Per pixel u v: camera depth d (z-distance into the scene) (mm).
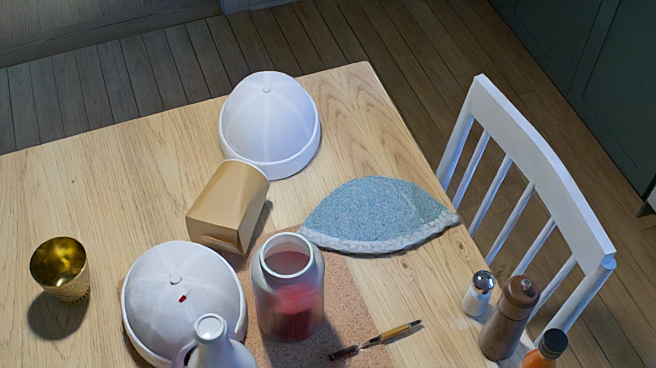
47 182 1149
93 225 1104
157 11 2554
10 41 2426
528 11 2325
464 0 2687
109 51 2419
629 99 1965
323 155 1216
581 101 2174
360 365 983
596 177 2188
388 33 2544
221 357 727
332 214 1135
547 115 2339
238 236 1036
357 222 1120
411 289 1066
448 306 1052
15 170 1161
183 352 924
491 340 968
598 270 999
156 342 925
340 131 1251
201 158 1198
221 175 1077
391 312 1041
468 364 996
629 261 2003
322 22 2563
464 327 1032
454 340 1018
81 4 2568
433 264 1095
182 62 2401
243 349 786
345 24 2562
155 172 1175
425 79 2410
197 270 949
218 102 1279
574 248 1051
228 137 1168
